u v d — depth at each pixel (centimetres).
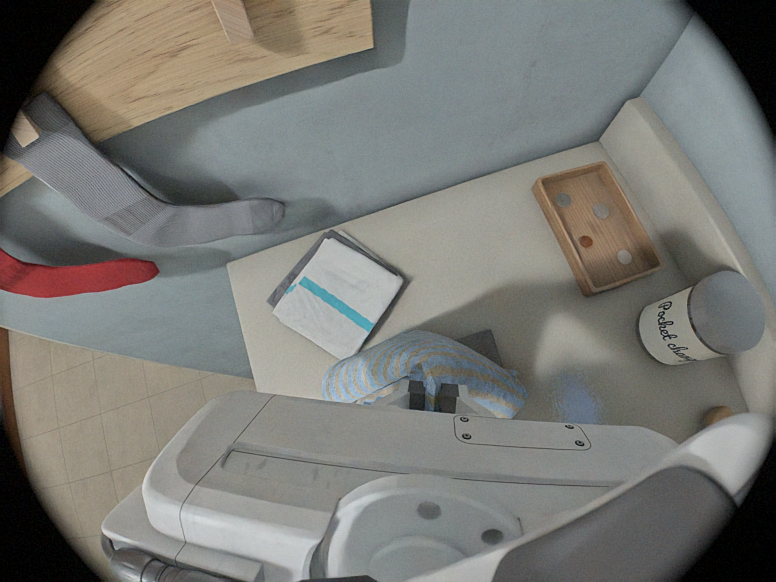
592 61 37.1
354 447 12.7
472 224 50.0
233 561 9.2
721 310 32.8
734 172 37.1
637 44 36.2
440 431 13.8
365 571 9.8
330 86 29.5
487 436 13.5
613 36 34.1
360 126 35.2
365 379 26.4
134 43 18.7
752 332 32.0
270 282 47.9
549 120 45.6
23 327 43.0
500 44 31.2
